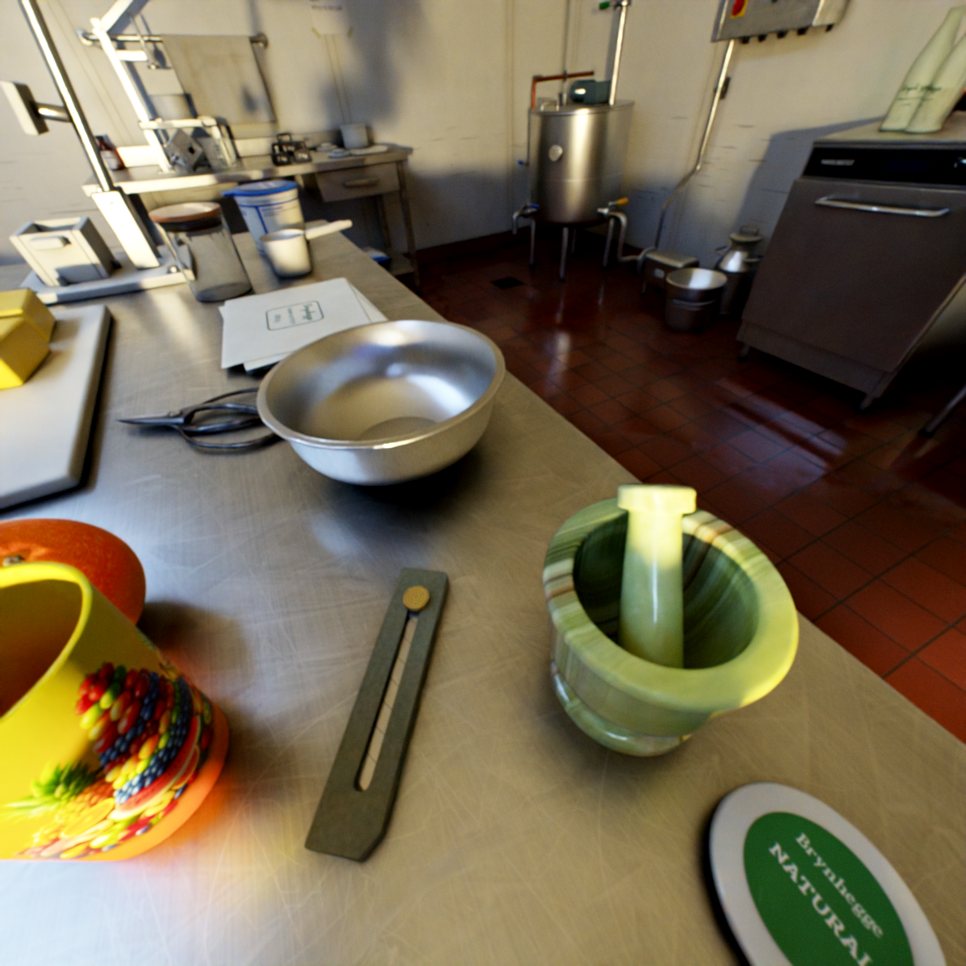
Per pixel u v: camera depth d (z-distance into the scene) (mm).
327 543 328
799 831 182
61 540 240
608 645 161
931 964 159
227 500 369
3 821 141
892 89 1816
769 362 2093
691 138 2540
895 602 1167
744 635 179
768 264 1800
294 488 376
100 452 431
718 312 2475
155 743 179
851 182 1509
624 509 210
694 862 188
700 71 2390
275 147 2560
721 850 180
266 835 203
